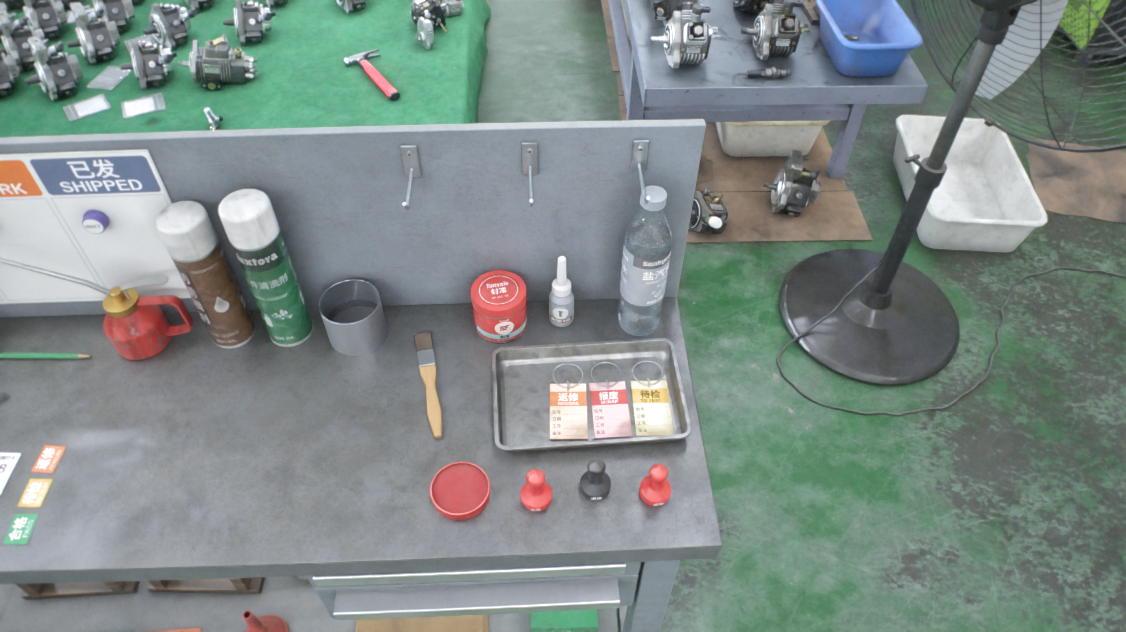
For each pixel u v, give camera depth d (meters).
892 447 1.998
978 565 1.796
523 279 1.188
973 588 1.761
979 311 2.300
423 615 1.111
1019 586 1.764
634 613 1.244
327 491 1.012
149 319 1.118
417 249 1.130
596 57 3.137
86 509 0.988
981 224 2.356
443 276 1.174
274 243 1.029
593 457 1.051
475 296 1.133
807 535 1.841
